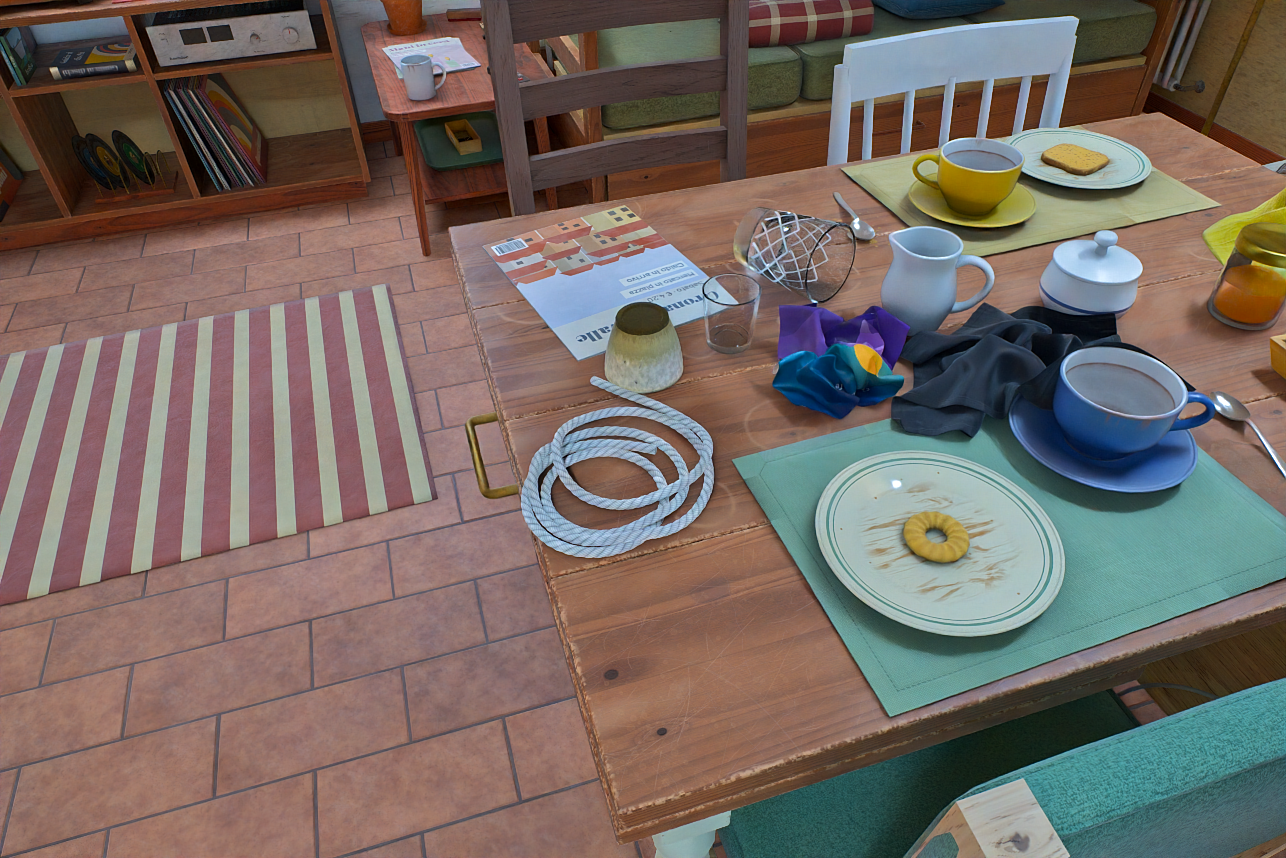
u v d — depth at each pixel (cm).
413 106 225.0
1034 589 64.8
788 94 249.3
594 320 94.8
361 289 239.2
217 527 174.4
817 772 59.9
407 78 224.1
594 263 103.5
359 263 250.5
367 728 141.7
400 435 193.9
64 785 135.5
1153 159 122.1
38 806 133.1
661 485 75.1
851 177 119.0
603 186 249.9
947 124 133.5
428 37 265.4
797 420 82.4
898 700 60.0
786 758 57.4
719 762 57.3
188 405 203.2
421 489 181.2
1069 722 87.6
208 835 129.3
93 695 147.2
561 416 83.5
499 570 165.5
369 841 128.1
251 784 135.0
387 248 256.5
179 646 154.2
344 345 219.7
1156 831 41.2
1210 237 105.0
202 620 158.3
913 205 112.3
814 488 74.9
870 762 61.5
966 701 60.2
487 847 127.2
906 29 258.7
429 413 200.3
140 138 283.6
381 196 281.3
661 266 102.7
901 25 261.1
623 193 253.3
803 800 81.8
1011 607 63.7
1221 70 287.1
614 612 66.4
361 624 156.9
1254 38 274.1
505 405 84.9
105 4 225.5
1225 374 86.3
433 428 196.4
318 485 182.7
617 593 67.7
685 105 242.1
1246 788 40.9
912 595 65.3
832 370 83.6
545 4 125.1
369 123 307.3
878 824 80.2
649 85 137.0
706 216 112.3
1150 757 39.6
